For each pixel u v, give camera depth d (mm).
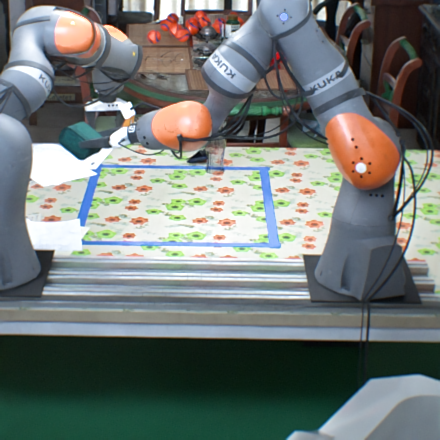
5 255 2989
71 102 7050
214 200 3715
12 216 2976
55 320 2991
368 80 6676
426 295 3002
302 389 3516
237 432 3291
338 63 2887
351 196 3004
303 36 2824
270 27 2834
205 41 5448
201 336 3012
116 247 3358
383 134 2883
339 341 3760
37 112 6878
